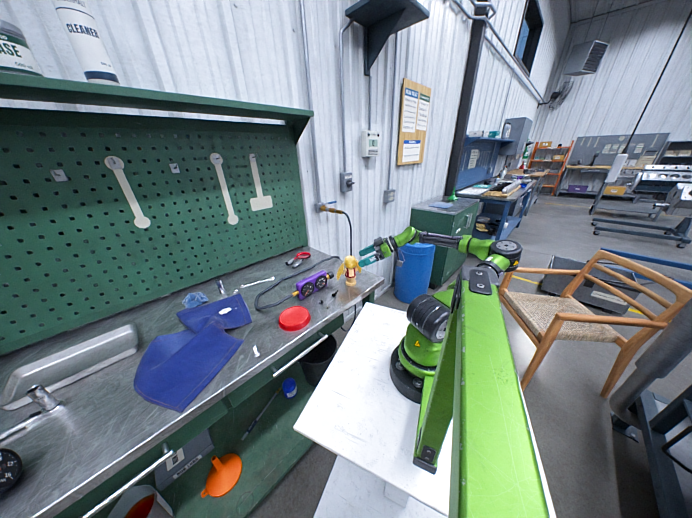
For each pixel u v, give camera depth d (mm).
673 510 719
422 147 2018
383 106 1523
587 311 1373
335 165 1352
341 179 1398
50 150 604
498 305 168
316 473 1042
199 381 546
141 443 431
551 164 6913
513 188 2747
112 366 596
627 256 2728
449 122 2323
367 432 482
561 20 4794
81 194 641
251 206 1020
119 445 428
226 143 872
